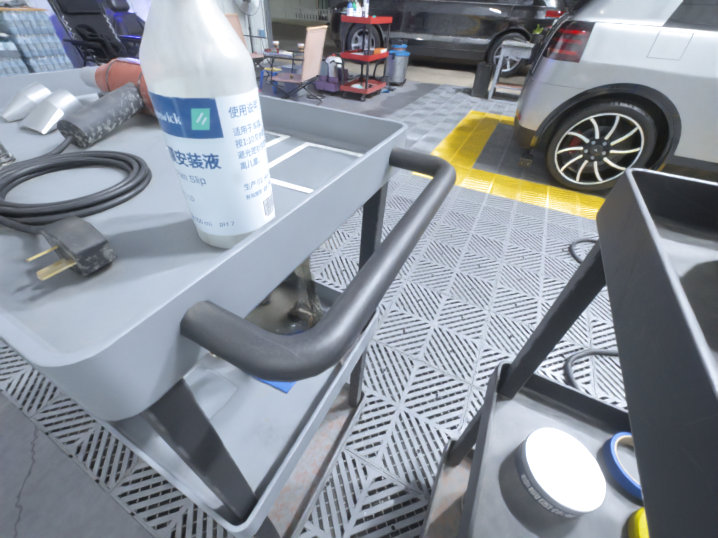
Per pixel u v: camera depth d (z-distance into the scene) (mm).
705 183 302
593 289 374
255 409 523
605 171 2255
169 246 264
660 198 325
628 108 1940
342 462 893
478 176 2477
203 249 263
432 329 1277
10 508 782
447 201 2130
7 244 256
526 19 5584
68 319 201
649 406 164
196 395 535
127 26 3729
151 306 152
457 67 7044
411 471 884
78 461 866
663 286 189
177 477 443
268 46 6203
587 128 2367
